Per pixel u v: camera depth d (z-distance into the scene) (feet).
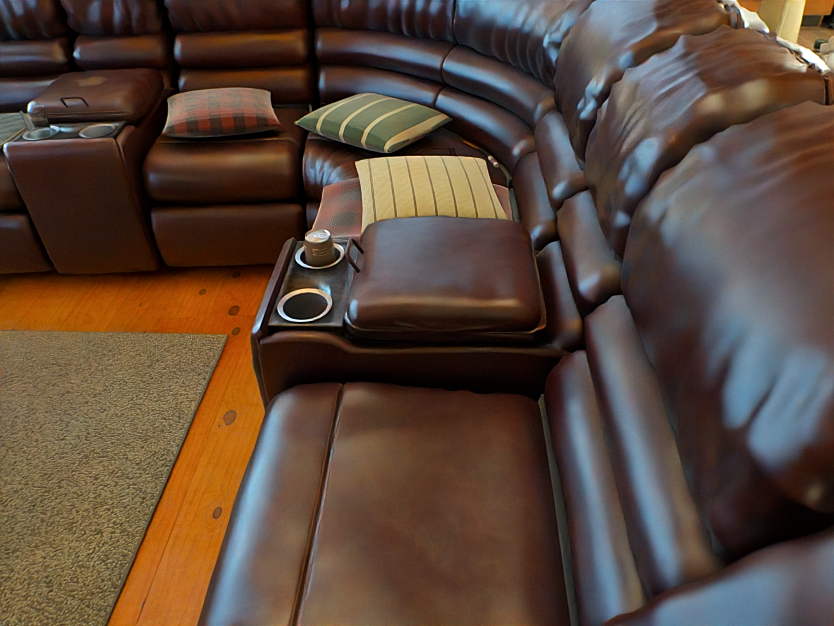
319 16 7.690
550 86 5.960
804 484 1.789
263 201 7.020
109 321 7.055
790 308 1.993
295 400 3.908
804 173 2.343
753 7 15.173
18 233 7.004
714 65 3.265
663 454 2.614
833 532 1.741
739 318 2.149
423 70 7.311
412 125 6.574
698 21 3.917
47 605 4.475
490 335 3.882
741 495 1.969
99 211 6.817
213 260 7.319
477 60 6.809
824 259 2.016
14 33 7.713
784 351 1.924
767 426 1.889
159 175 6.725
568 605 2.982
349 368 4.110
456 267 4.092
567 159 4.817
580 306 3.815
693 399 2.307
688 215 2.646
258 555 3.089
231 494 5.222
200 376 6.282
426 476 3.497
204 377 6.270
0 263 7.256
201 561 4.756
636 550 2.515
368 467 3.509
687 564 2.272
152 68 7.942
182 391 6.124
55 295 7.467
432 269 4.078
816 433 1.740
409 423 3.745
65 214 6.821
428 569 3.062
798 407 1.827
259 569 3.033
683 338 2.487
